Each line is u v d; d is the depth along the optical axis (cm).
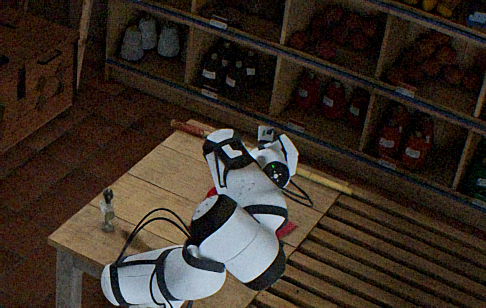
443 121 437.7
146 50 515.6
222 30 447.8
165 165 314.1
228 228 183.1
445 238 286.4
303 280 270.8
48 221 421.5
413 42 426.6
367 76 413.9
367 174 445.7
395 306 262.4
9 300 382.2
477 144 424.6
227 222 183.1
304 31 451.7
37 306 380.0
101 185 442.5
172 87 485.4
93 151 464.0
